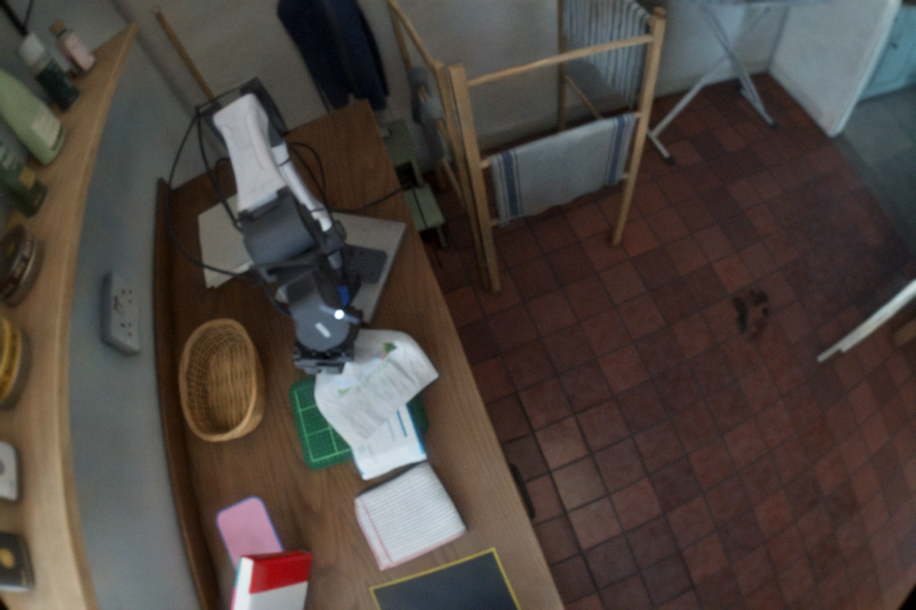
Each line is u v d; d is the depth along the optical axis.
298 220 0.489
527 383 1.753
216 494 0.807
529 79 1.960
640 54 1.165
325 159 1.132
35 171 0.557
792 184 1.940
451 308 1.930
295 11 1.313
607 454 1.591
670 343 1.727
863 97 2.114
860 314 1.602
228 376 0.906
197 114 0.553
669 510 1.460
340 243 0.854
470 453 0.787
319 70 1.551
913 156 1.891
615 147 1.361
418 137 2.059
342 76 1.644
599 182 1.506
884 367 1.473
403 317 0.916
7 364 0.342
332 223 0.842
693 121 2.183
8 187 0.433
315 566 0.728
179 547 0.697
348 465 0.805
